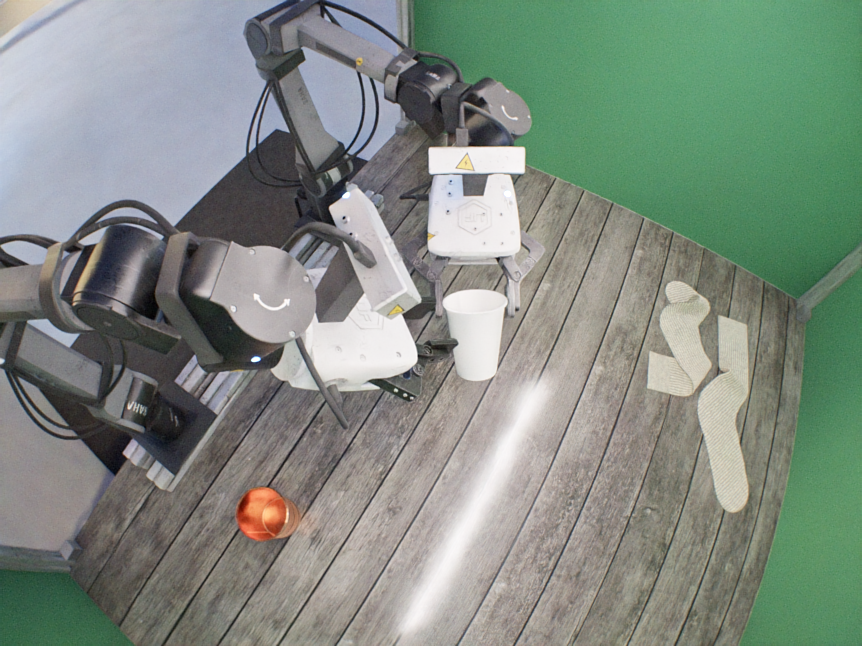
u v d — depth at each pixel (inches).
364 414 29.08
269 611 22.94
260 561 24.44
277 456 27.72
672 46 23.91
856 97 17.60
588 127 33.15
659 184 33.45
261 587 23.65
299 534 25.31
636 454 27.15
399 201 38.00
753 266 33.44
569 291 33.36
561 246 35.45
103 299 8.64
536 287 33.57
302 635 22.28
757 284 33.51
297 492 26.60
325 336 12.35
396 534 25.33
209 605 22.92
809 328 30.41
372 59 18.91
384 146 41.61
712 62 23.04
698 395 28.92
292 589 23.65
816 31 16.62
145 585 23.23
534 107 34.45
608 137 32.83
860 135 19.13
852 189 22.22
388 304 10.33
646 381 29.63
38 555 20.68
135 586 23.14
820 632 13.99
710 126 26.76
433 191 18.87
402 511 26.01
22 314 10.35
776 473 25.58
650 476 26.37
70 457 49.15
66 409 62.75
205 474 27.05
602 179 36.55
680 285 33.28
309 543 25.05
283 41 20.19
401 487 26.74
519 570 24.04
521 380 30.00
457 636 22.25
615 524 25.04
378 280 10.45
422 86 17.88
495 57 32.36
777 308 32.28
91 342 68.91
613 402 28.99
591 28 26.20
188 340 9.34
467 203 18.50
